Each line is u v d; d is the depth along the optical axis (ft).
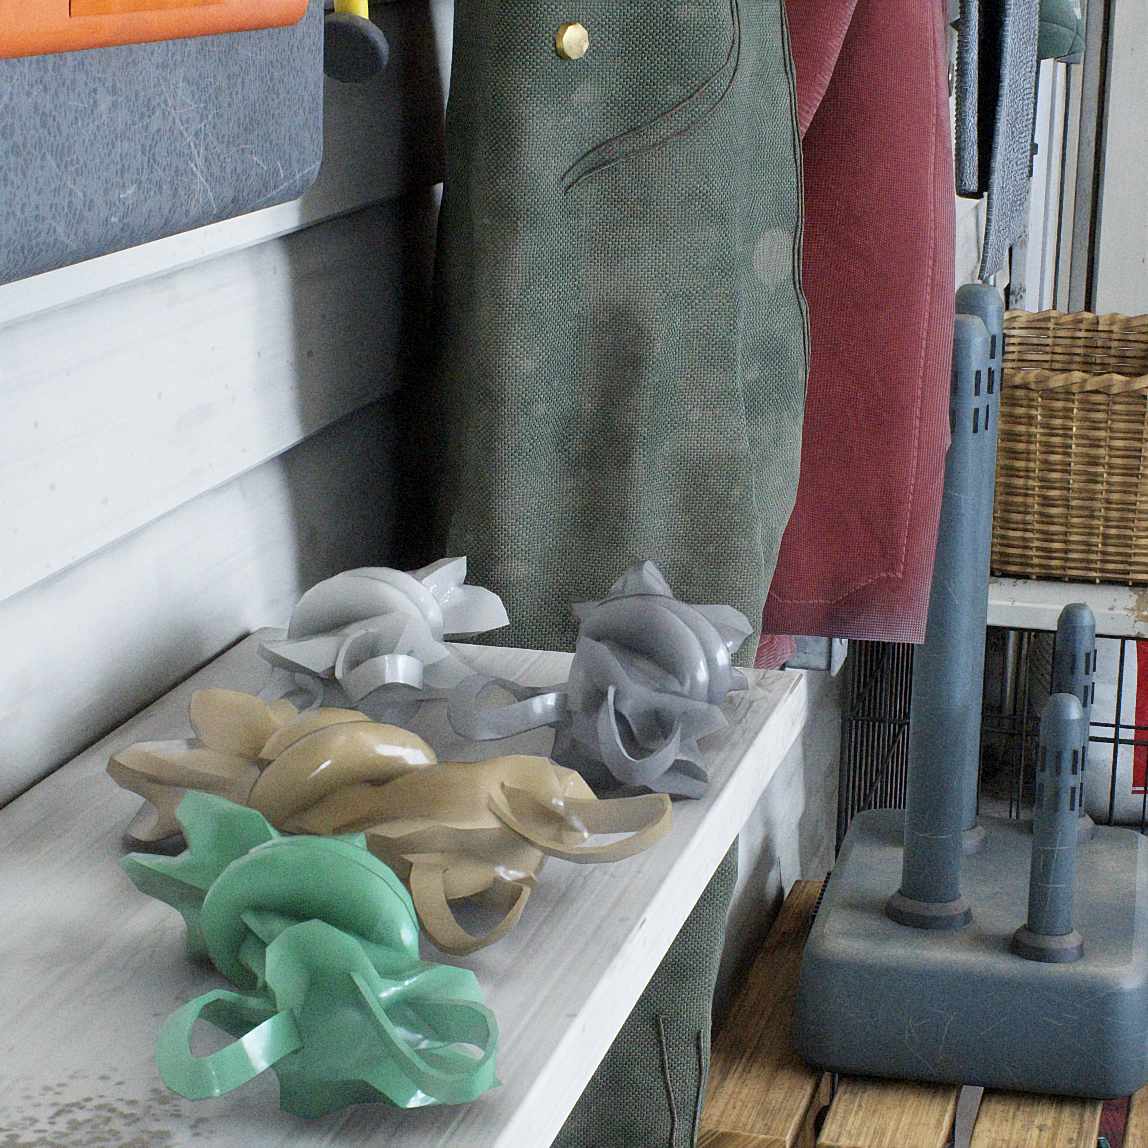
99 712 2.909
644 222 3.379
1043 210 13.392
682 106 3.356
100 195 2.196
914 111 4.218
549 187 3.310
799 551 4.274
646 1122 3.562
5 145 2.025
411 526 3.938
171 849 2.554
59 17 2.065
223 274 3.205
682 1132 3.575
